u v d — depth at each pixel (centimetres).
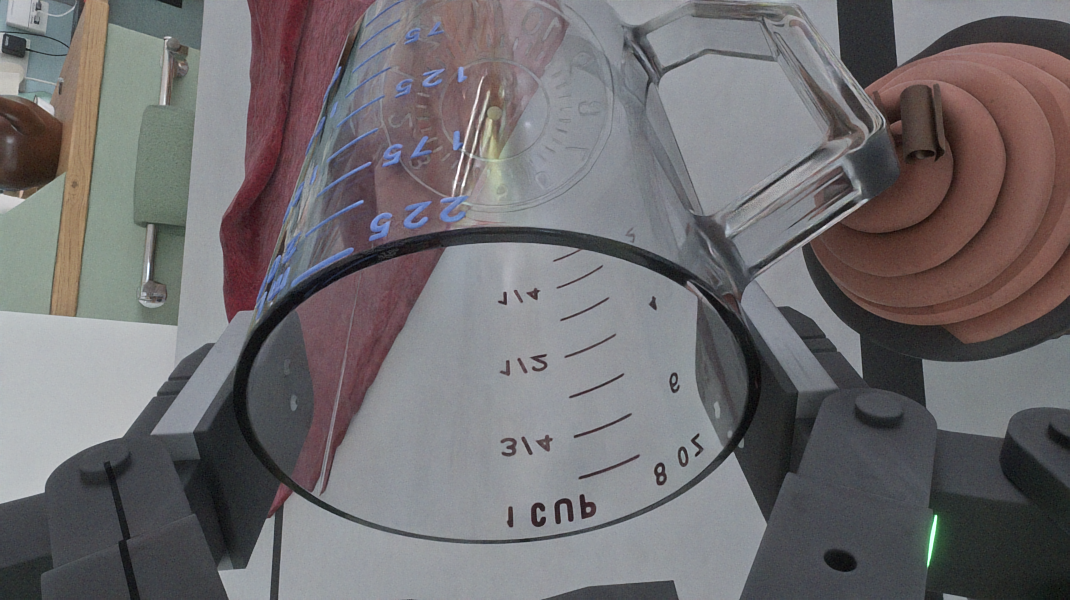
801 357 9.9
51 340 91.5
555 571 27.9
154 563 6.3
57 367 91.6
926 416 8.5
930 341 14.4
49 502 7.8
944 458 8.6
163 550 6.4
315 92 52.5
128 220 105.2
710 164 24.1
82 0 188.6
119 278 103.8
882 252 13.4
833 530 6.2
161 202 101.4
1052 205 12.3
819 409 8.7
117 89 106.1
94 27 104.3
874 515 6.4
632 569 24.8
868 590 5.7
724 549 22.1
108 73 105.6
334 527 43.4
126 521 7.5
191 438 9.1
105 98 105.1
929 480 7.5
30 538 8.1
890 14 19.8
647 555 24.4
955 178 12.4
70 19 209.4
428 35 11.1
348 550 41.6
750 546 21.4
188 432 9.0
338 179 9.3
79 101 102.2
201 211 76.3
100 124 104.4
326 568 43.6
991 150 12.1
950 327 14.1
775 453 9.7
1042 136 12.1
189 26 228.8
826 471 7.7
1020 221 12.2
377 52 11.5
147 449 8.6
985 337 13.7
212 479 9.3
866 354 19.3
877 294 14.0
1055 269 12.8
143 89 108.2
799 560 6.0
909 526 6.2
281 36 55.1
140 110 107.7
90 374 93.6
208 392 9.8
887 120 13.2
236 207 56.4
